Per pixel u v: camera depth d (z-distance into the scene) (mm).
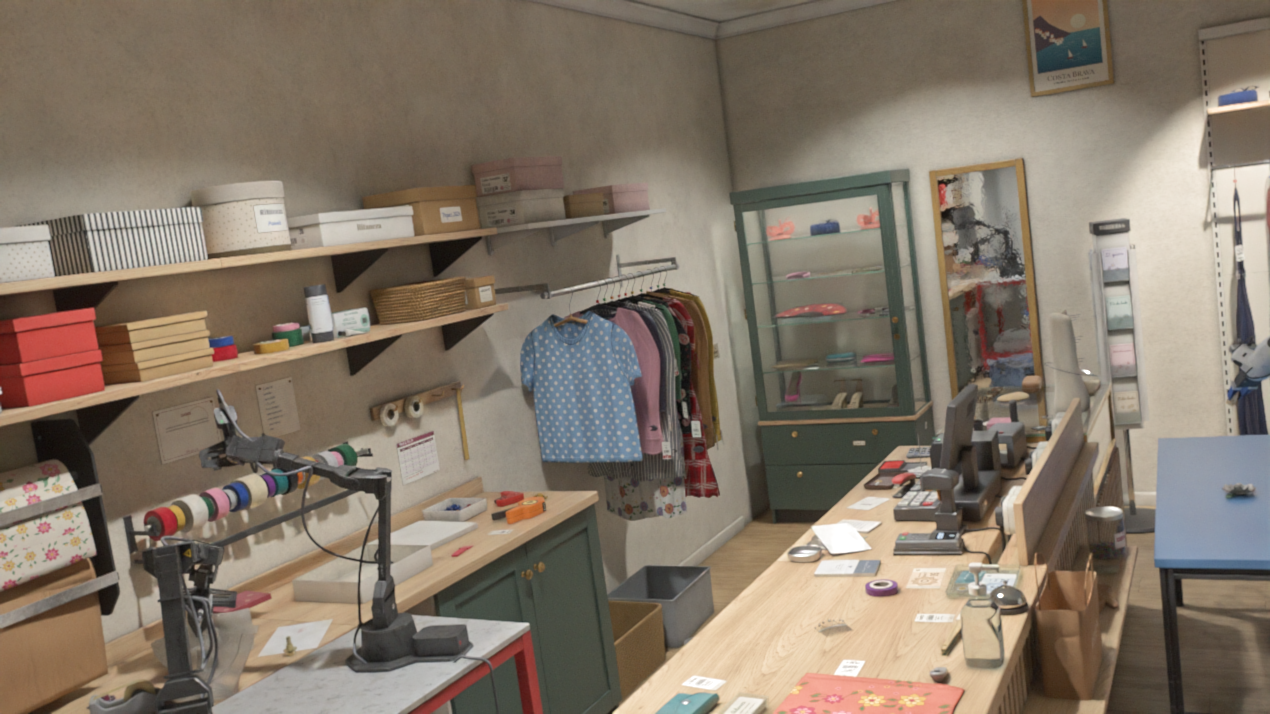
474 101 4430
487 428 4370
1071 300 5927
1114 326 5480
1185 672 3968
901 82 6148
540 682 3690
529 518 3784
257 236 3077
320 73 3677
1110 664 2502
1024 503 2640
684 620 4888
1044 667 2379
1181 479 3910
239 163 3350
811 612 2522
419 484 3989
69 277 2543
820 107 6381
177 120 3161
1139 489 5927
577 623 3929
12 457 2675
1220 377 5658
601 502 5108
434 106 4202
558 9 5044
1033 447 3729
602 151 5321
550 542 3795
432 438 4065
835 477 6267
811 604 2572
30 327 2486
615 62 5493
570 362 4406
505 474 4458
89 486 2657
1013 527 2726
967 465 3141
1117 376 5509
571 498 3995
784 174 6547
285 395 3451
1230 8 5372
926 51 6059
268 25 3488
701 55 6419
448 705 3294
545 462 4719
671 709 2075
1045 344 6026
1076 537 3266
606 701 4055
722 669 2273
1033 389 4492
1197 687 3846
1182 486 3827
